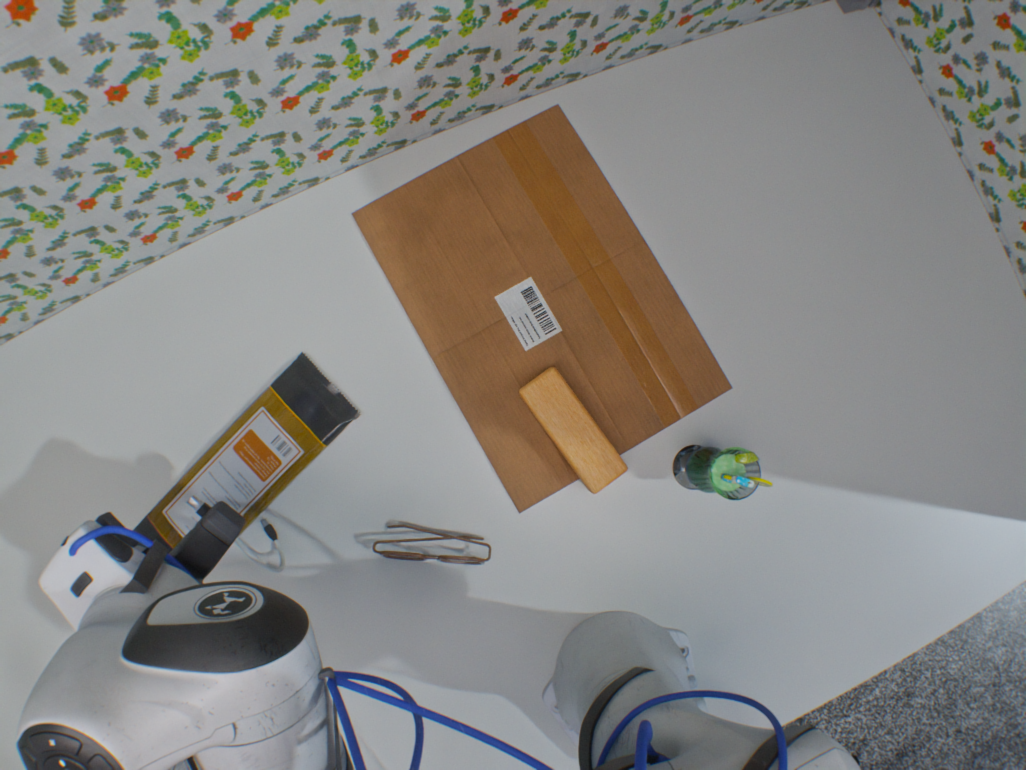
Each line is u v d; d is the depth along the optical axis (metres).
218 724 0.305
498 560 0.709
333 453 0.718
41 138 0.447
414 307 0.727
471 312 0.727
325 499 0.713
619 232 0.736
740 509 0.714
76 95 0.425
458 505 0.714
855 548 0.711
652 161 0.748
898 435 0.722
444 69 0.626
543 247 0.734
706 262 0.738
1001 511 0.714
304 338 0.728
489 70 0.661
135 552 0.413
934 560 0.709
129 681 0.297
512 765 0.689
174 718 0.292
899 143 0.753
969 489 0.717
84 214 0.575
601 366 0.723
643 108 0.753
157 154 0.547
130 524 0.709
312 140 0.649
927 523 0.713
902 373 0.728
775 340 0.730
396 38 0.545
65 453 0.716
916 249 0.741
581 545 0.710
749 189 0.746
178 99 0.491
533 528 0.712
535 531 0.712
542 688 0.697
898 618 0.704
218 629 0.320
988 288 0.738
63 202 0.539
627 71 0.758
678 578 0.708
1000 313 0.735
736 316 0.733
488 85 0.691
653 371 0.723
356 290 0.733
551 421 0.677
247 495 0.694
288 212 0.741
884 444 0.721
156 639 0.313
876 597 0.706
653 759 0.414
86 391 0.722
